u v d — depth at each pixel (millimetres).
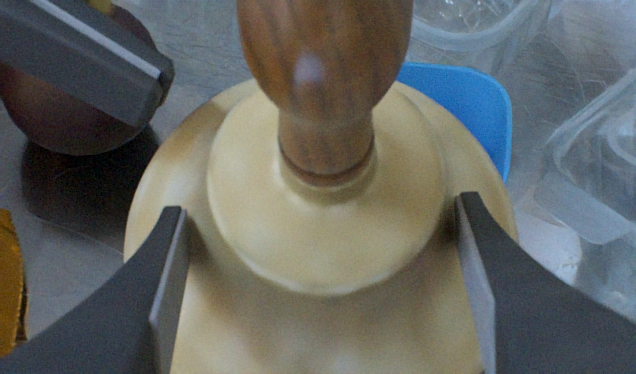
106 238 697
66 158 725
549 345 268
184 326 376
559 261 686
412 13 267
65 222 703
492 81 606
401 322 361
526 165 720
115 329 286
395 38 262
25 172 721
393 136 341
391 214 337
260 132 341
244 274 345
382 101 345
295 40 256
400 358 369
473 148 393
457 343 377
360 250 336
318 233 334
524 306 287
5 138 733
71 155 727
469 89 613
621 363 259
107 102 355
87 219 704
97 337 282
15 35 351
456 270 370
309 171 319
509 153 583
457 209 356
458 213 353
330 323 351
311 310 346
